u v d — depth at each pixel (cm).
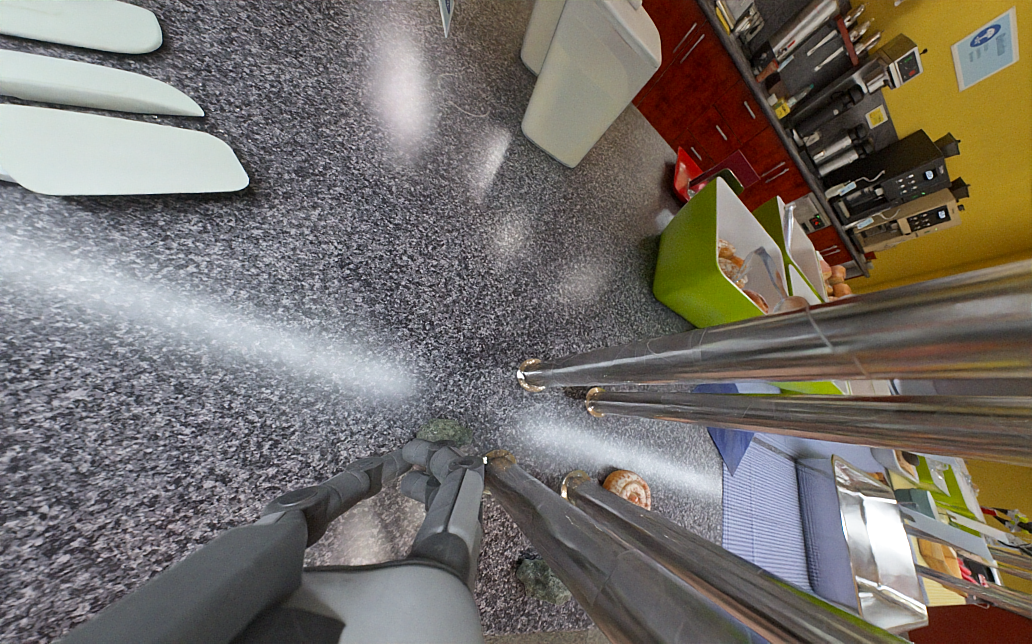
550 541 11.0
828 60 197.2
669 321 42.9
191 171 15.8
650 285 42.5
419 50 29.2
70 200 13.9
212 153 16.4
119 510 12.4
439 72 29.9
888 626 43.9
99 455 12.5
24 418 11.8
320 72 22.7
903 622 48.6
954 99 197.5
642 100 209.6
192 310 15.3
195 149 16.0
